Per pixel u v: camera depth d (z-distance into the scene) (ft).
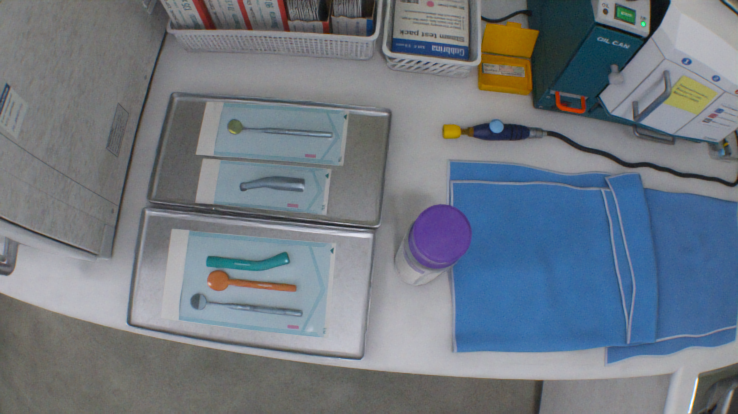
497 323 2.248
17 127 1.378
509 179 2.415
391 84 2.540
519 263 2.312
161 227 2.345
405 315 2.274
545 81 2.279
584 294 2.271
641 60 1.750
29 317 5.076
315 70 2.562
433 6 2.560
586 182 2.410
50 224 1.694
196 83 2.555
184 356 5.014
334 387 4.946
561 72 2.078
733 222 2.342
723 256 2.294
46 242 1.675
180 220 2.353
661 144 2.469
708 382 2.124
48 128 1.601
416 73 2.555
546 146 2.461
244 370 4.985
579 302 2.263
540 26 2.367
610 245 2.314
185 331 2.231
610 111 2.155
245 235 2.335
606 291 2.262
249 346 2.191
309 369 4.990
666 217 2.355
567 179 2.415
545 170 2.426
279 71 2.563
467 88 2.535
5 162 1.332
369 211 2.358
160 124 2.503
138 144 2.478
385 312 2.278
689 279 2.273
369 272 2.291
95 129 1.985
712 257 2.286
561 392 4.011
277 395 4.926
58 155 1.706
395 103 2.515
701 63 1.490
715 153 2.462
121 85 2.163
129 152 2.361
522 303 2.267
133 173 2.441
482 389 4.923
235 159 2.422
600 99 2.186
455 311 2.262
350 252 2.314
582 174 2.420
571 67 1.979
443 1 2.569
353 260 2.305
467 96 2.524
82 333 5.051
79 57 1.731
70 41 1.627
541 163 2.440
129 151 2.360
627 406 2.765
